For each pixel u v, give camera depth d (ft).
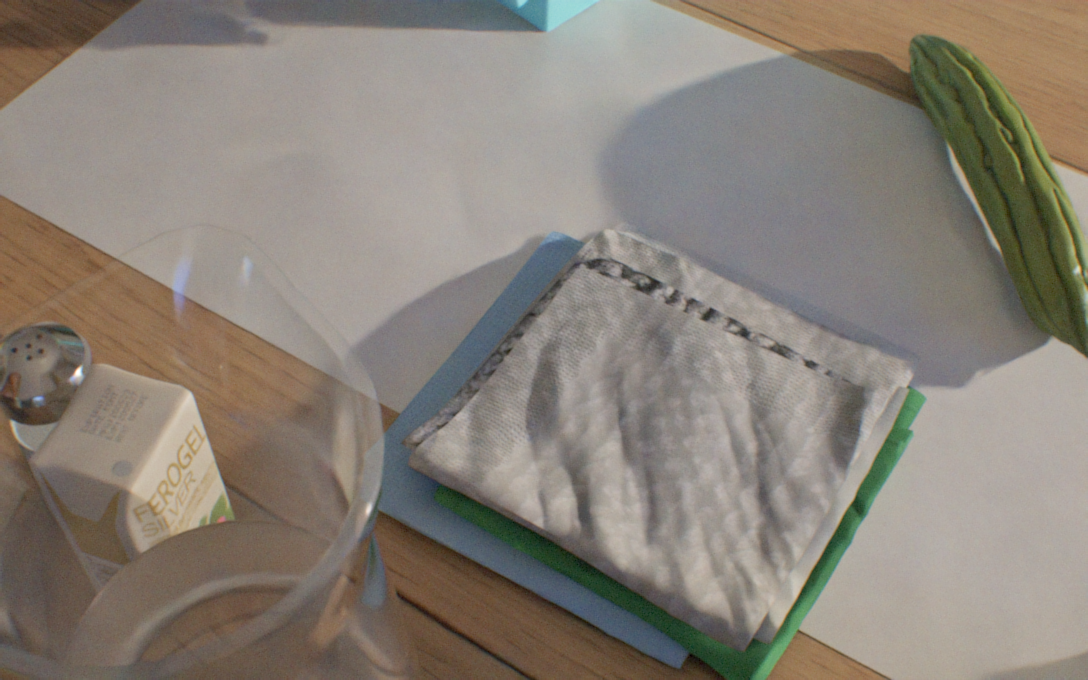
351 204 1.858
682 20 2.127
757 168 1.923
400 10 2.126
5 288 1.751
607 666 1.443
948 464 1.615
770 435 1.568
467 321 1.734
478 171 1.904
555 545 1.486
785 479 1.532
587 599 1.462
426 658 1.444
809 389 1.613
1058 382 1.697
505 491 1.472
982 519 1.568
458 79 2.026
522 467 1.516
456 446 1.521
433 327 1.726
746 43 2.096
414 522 1.518
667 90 2.022
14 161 1.897
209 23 2.096
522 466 1.517
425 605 1.484
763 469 1.539
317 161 1.909
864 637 1.471
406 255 1.802
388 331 1.720
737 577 1.434
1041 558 1.537
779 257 1.817
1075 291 1.662
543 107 1.991
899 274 1.804
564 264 1.789
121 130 1.941
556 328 1.661
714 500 1.510
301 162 1.907
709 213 1.865
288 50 2.059
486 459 1.514
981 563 1.531
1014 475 1.607
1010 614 1.492
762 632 1.428
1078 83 2.062
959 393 1.682
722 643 1.428
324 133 1.946
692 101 2.008
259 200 1.859
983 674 1.446
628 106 1.997
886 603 1.497
